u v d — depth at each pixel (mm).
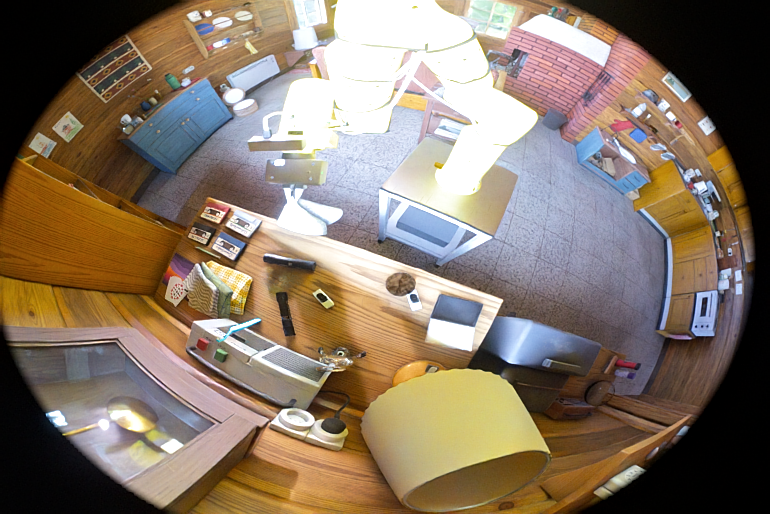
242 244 556
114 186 1189
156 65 545
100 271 326
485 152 467
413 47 126
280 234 571
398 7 54
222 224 583
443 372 275
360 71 191
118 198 693
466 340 469
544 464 89
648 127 633
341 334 513
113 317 299
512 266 1384
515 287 1351
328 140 360
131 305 407
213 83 1361
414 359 497
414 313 522
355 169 1560
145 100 837
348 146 1618
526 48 846
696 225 734
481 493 95
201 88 1098
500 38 1415
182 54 647
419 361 483
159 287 541
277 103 1833
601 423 403
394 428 189
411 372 466
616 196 1537
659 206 1106
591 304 1298
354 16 69
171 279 543
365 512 94
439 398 214
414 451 140
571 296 1321
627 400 753
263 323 520
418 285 537
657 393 688
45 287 133
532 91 1479
